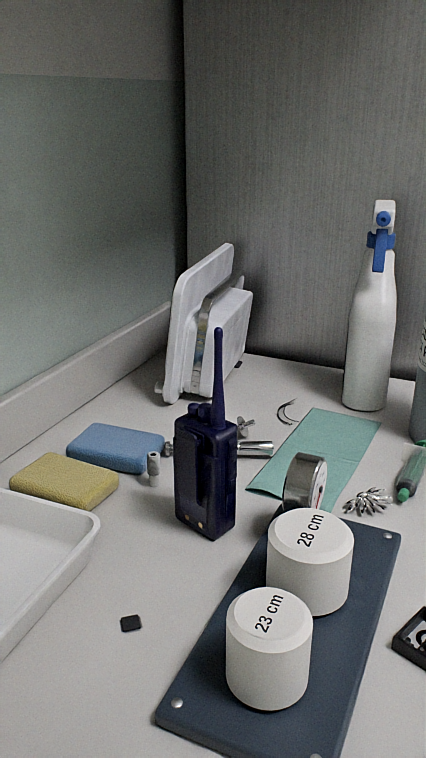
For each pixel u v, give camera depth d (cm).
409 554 57.9
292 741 39.6
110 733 41.6
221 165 95.3
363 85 83.2
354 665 44.9
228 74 89.9
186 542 59.4
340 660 45.3
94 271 85.7
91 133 79.9
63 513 57.6
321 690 43.0
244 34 87.0
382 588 51.9
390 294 79.0
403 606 52.0
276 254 97.0
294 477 54.8
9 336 72.5
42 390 76.5
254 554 55.7
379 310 78.4
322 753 38.9
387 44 80.2
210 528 58.8
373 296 78.9
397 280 90.8
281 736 39.9
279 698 40.7
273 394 88.8
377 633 49.4
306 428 79.5
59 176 75.7
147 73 89.3
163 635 49.2
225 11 86.9
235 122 92.0
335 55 83.2
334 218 91.3
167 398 83.9
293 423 80.9
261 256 98.2
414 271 89.4
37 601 48.7
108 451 70.3
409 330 92.8
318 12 82.2
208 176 96.9
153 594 53.2
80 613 51.2
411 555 57.7
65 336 82.2
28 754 40.3
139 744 40.9
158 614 51.1
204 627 49.9
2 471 70.5
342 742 39.8
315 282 96.1
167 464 71.9
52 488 63.7
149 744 40.9
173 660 47.0
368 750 40.5
